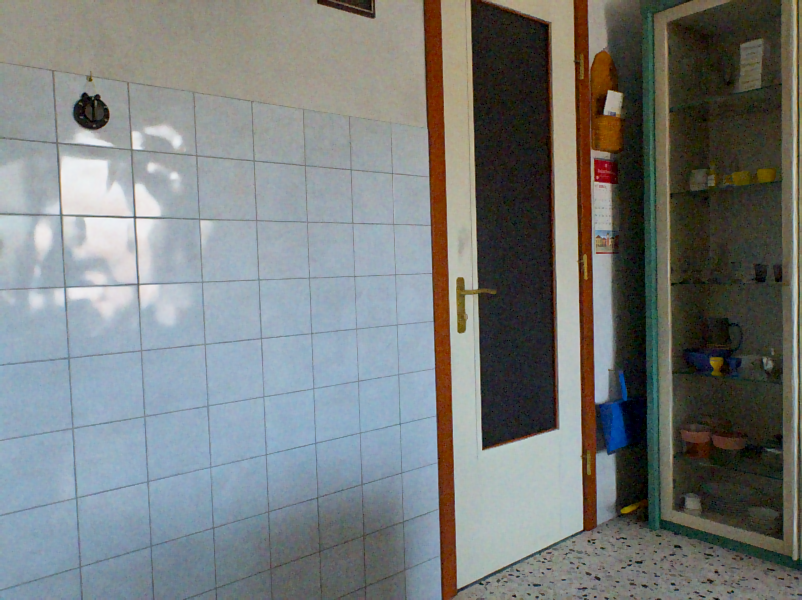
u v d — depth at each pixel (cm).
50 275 134.0
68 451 136.7
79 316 137.6
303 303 172.7
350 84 182.3
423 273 200.2
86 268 138.4
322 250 176.3
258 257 164.3
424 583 202.2
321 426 177.0
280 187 167.8
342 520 181.9
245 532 163.0
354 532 184.6
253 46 163.2
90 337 139.1
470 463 216.1
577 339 253.4
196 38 153.8
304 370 173.3
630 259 276.3
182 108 151.1
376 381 188.9
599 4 258.9
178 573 152.2
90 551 139.7
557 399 246.3
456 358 211.1
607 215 264.1
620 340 272.4
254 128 162.9
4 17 128.7
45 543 134.1
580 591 210.7
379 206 188.6
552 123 241.4
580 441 255.7
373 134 186.8
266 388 166.2
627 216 274.3
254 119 162.9
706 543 243.4
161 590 149.7
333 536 180.0
